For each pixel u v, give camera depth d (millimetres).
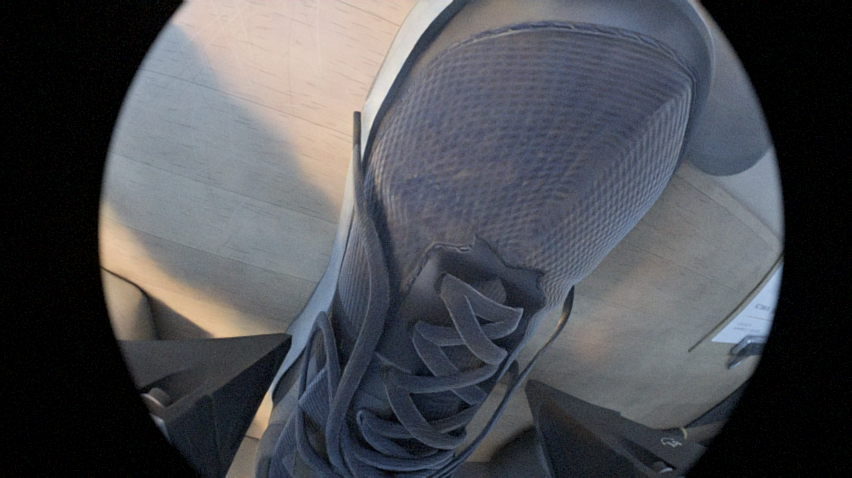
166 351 58
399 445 80
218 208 121
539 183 67
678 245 152
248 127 102
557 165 64
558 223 73
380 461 75
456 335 75
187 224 124
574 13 52
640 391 267
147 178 109
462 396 82
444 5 63
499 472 288
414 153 70
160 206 118
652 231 144
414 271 74
